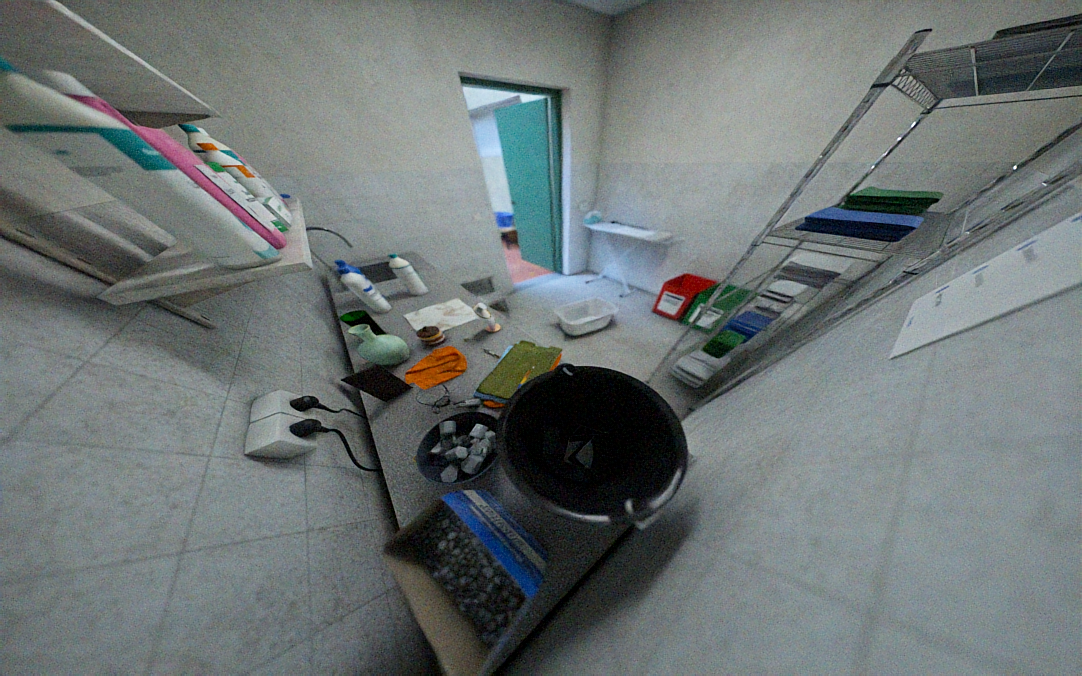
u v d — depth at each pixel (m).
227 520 0.281
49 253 0.316
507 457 0.330
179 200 0.311
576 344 2.086
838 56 1.116
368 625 0.329
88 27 0.324
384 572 0.408
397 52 1.208
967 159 1.046
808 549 0.166
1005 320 0.225
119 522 0.216
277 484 0.361
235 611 0.237
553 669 0.250
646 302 2.656
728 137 1.551
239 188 0.499
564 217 2.642
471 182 1.811
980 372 0.193
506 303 2.479
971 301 0.291
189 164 0.362
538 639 0.330
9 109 0.226
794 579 0.155
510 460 0.329
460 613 0.275
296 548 0.321
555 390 0.494
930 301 0.378
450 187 1.756
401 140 1.438
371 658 0.305
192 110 0.797
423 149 1.523
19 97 0.227
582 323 1.960
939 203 1.156
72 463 0.218
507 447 0.347
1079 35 0.358
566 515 0.272
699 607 0.188
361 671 0.287
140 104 0.705
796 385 0.497
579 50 1.623
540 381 0.442
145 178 0.287
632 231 2.250
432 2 1.164
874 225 0.636
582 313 2.496
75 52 0.381
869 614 0.115
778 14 1.161
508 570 0.254
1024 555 0.098
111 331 0.318
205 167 0.403
